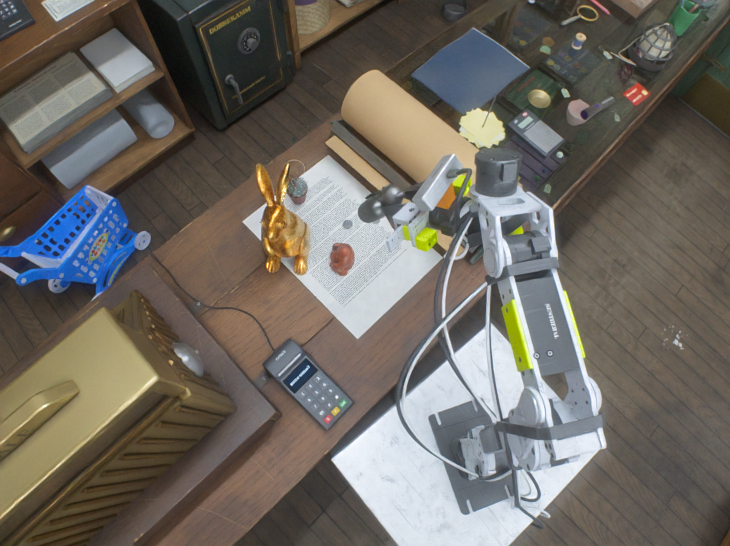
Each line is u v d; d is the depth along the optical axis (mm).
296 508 1690
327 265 1071
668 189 2286
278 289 1046
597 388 485
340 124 1114
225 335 1003
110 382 460
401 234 662
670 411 1870
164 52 1988
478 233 602
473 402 936
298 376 940
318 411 928
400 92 1022
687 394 1899
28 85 1702
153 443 594
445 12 2639
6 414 442
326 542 1651
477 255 1076
